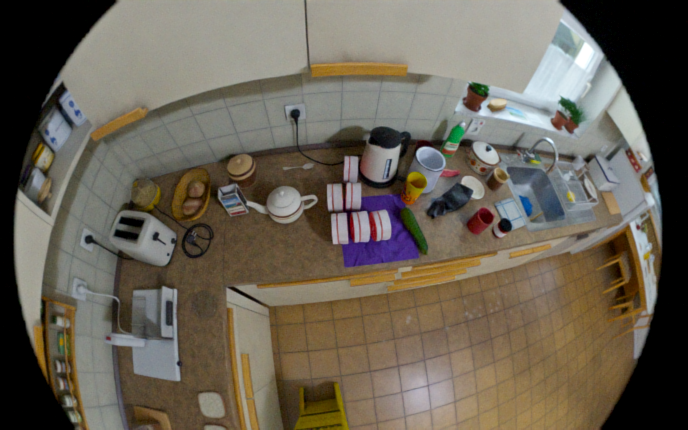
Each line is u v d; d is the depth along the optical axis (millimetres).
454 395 1397
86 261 610
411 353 1536
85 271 597
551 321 1580
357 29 345
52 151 373
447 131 1056
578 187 1104
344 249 890
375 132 832
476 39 344
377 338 1580
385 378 1468
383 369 1494
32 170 255
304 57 394
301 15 305
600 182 1077
